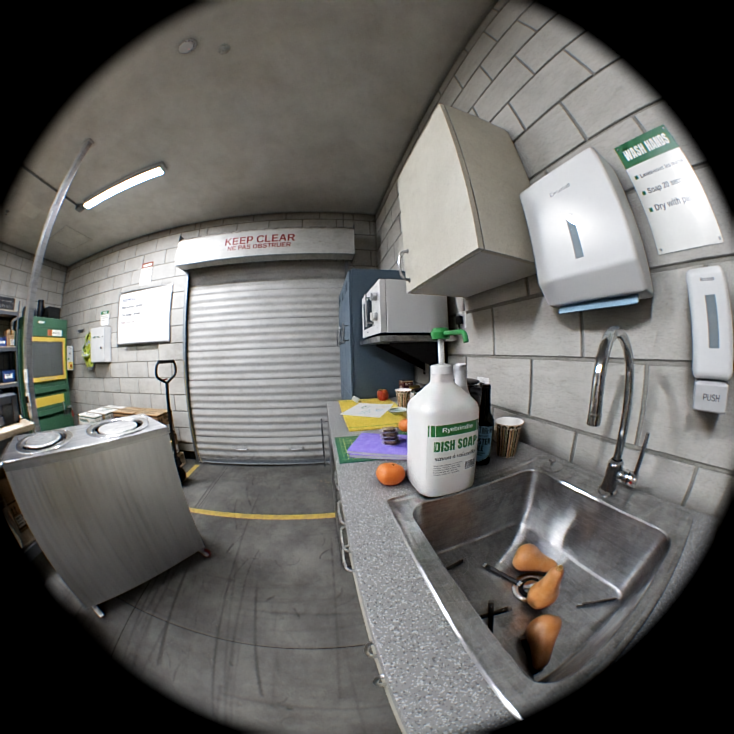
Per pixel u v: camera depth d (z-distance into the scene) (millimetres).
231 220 2278
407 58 583
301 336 2451
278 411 2395
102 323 1915
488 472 529
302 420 2439
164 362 1592
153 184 1247
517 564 310
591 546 242
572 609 141
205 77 467
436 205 645
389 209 2049
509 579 297
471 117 491
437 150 567
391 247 2100
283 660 364
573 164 275
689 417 138
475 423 464
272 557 1054
